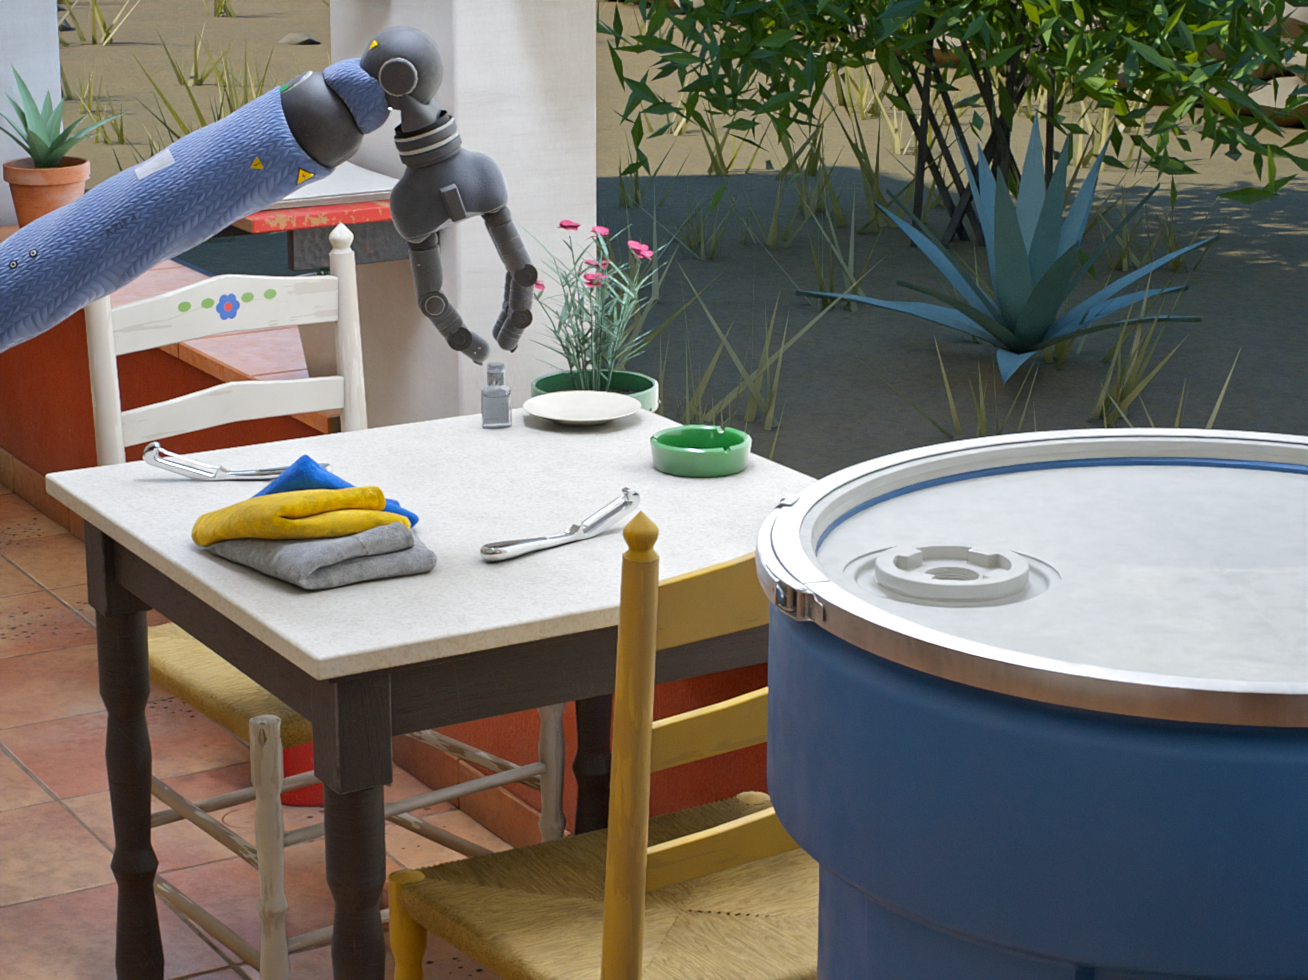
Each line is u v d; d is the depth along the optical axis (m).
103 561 2.983
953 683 1.703
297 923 3.683
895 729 1.725
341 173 3.960
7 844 3.931
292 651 2.483
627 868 2.366
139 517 2.854
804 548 1.882
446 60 3.786
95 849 3.916
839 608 1.756
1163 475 2.130
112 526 2.848
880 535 1.975
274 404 3.495
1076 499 2.065
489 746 3.963
